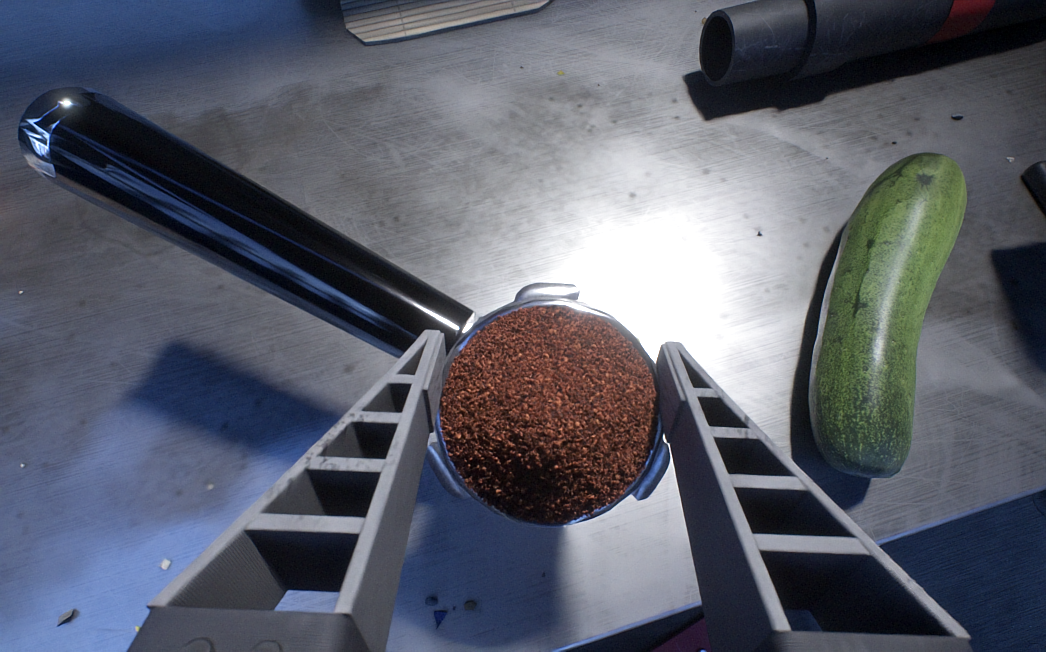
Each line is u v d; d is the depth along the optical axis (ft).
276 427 0.760
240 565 0.254
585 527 0.707
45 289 0.852
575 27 1.064
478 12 1.070
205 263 0.867
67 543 0.706
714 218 0.888
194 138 0.966
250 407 0.774
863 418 0.637
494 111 0.983
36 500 0.728
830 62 0.920
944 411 0.760
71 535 0.710
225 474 0.738
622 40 1.048
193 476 0.738
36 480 0.738
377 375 0.791
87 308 0.838
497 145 0.949
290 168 0.938
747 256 0.860
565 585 0.680
